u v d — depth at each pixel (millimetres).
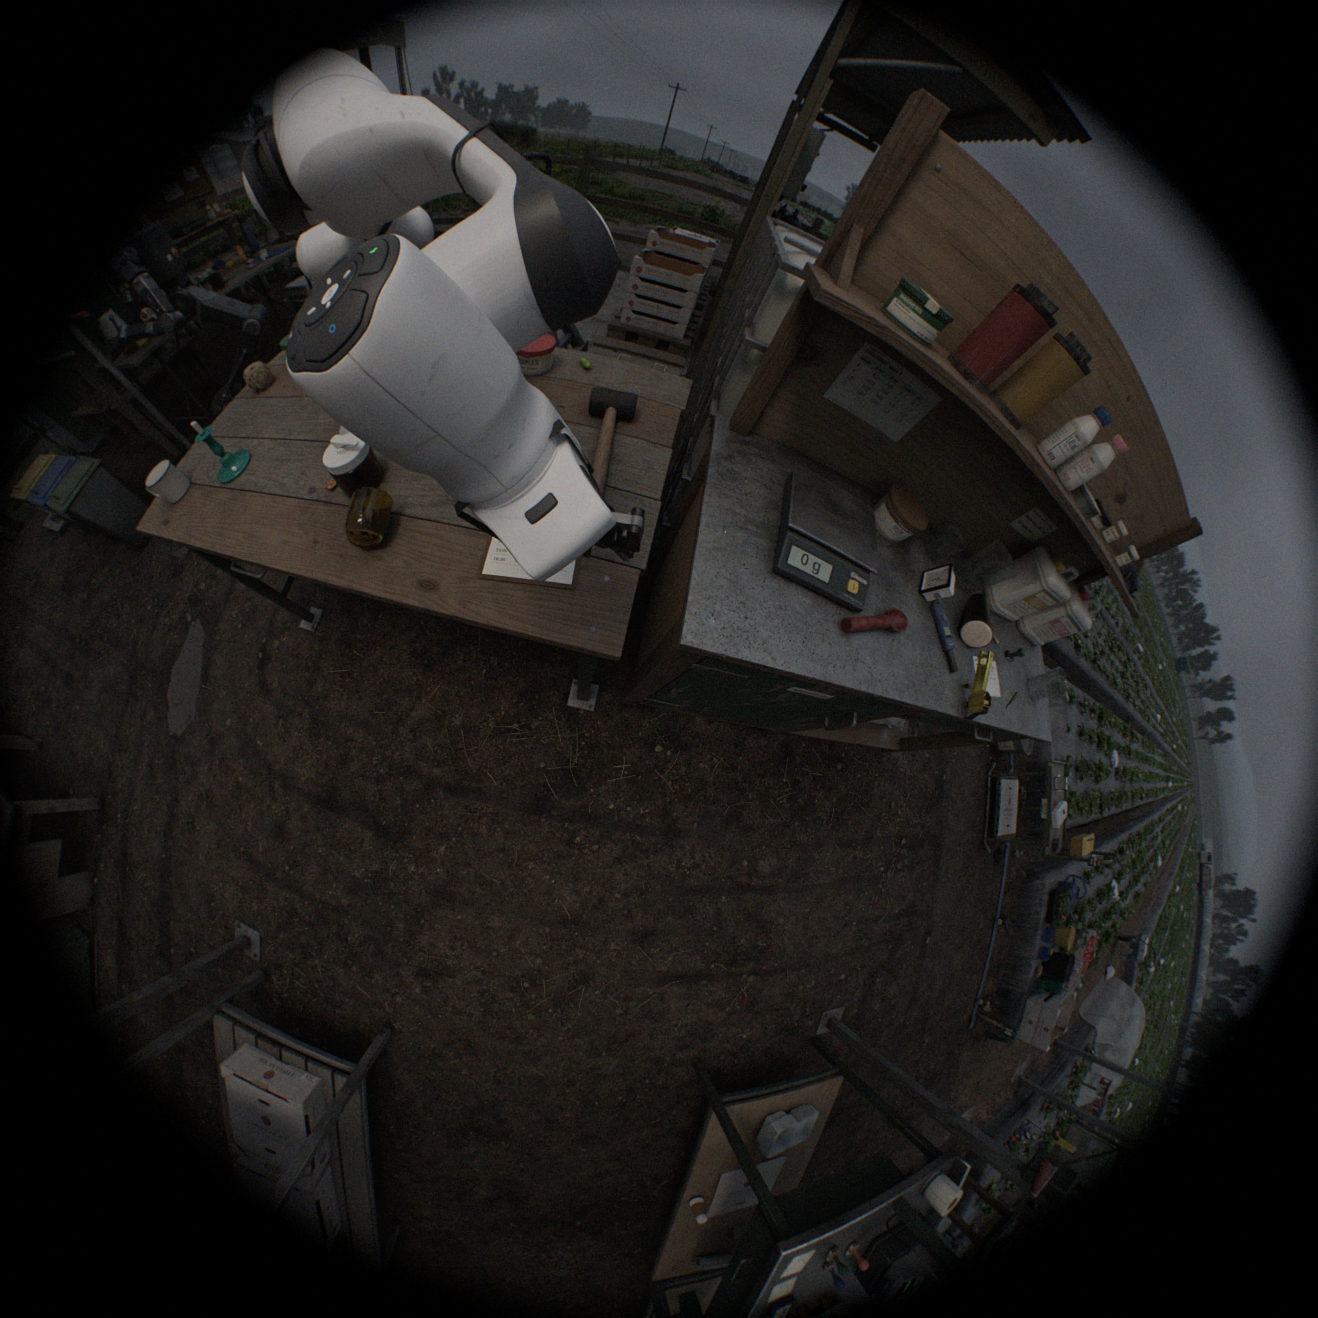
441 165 85
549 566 202
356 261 57
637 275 1493
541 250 108
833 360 486
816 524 578
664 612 929
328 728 987
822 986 1150
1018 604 726
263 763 851
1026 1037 889
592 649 533
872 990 1185
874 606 645
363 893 857
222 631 893
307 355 65
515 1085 732
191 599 848
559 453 187
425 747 1089
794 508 574
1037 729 754
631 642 1396
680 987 1043
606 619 551
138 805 520
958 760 1708
